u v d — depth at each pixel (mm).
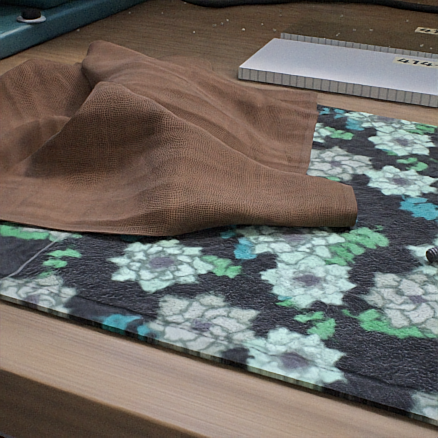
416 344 278
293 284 310
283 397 256
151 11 698
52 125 408
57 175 383
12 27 570
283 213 346
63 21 615
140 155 375
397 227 354
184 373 265
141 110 381
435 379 262
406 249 337
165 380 262
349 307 298
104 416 253
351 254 332
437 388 258
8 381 265
